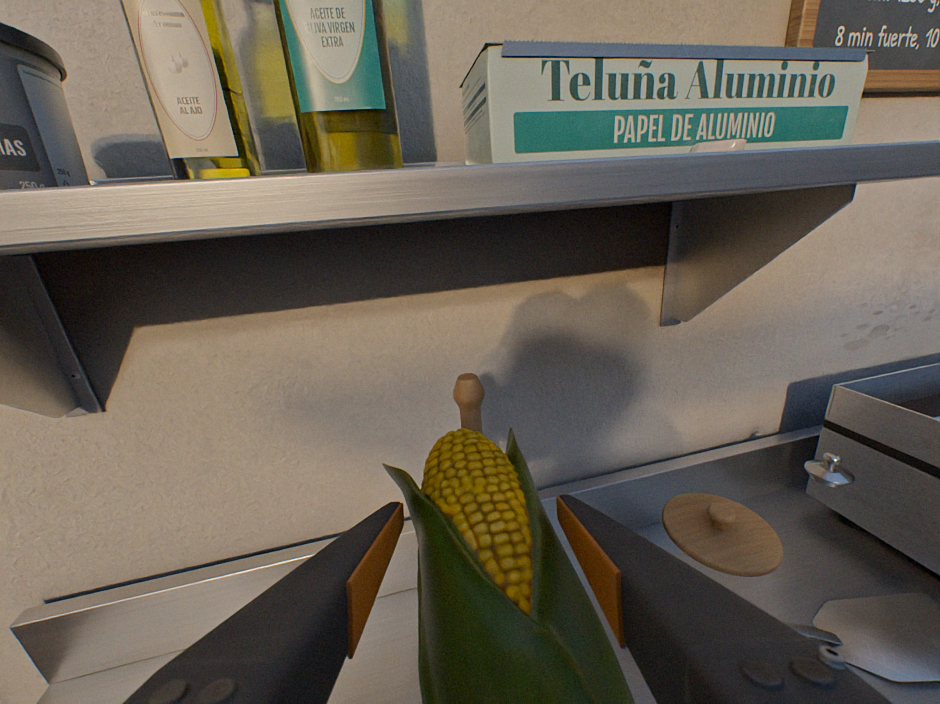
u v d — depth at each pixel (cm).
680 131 27.5
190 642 41.8
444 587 11.2
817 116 30.0
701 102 27.2
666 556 8.3
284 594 7.3
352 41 21.2
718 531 41.3
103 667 40.3
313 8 20.4
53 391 32.0
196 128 21.9
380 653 40.0
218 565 41.7
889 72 42.0
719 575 45.3
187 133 21.8
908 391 50.7
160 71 20.7
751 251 35.0
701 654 5.3
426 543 12.3
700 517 43.4
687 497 46.7
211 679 5.2
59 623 37.7
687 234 42.1
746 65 27.3
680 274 43.9
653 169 20.0
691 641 5.6
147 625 40.0
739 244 36.1
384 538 10.8
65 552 38.9
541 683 9.2
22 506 36.6
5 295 29.2
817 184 22.7
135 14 19.8
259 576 41.3
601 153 26.6
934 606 38.5
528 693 9.1
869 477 45.0
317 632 6.5
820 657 5.1
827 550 47.3
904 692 33.4
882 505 44.1
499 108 24.1
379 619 43.5
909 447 40.9
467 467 13.7
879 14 39.6
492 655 9.7
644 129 26.8
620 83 25.5
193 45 20.8
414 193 17.7
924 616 37.8
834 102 30.0
